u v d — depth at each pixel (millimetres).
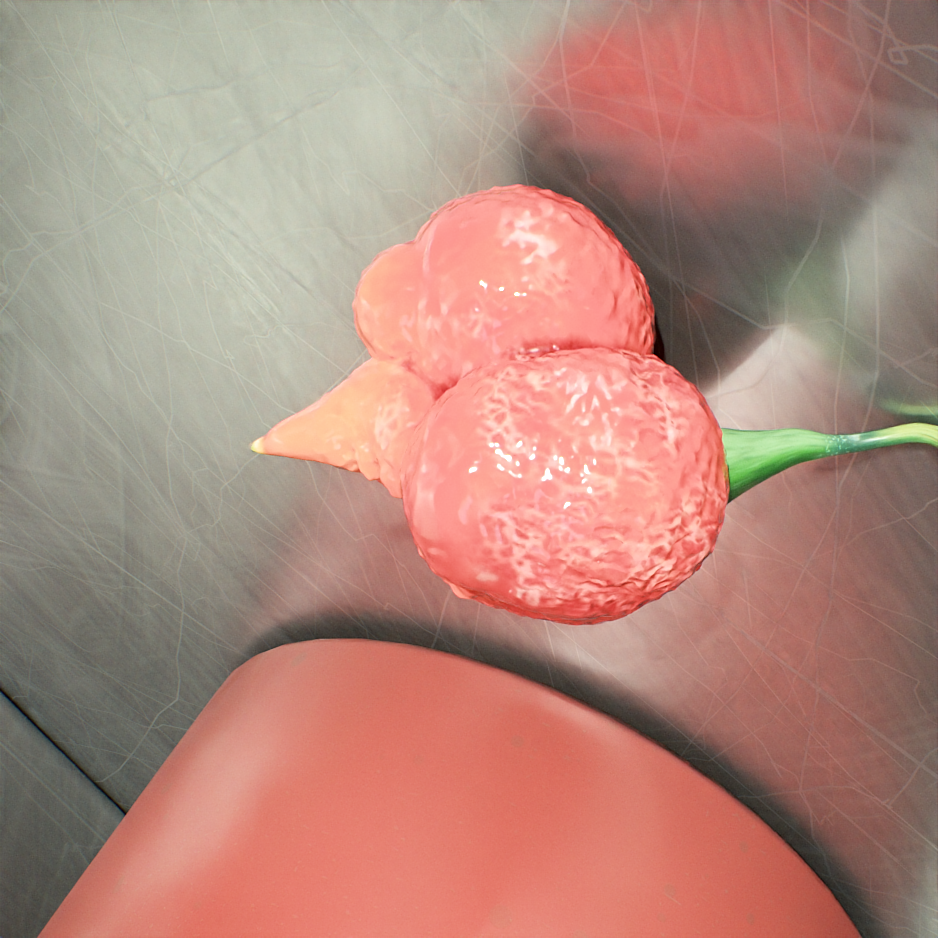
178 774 233
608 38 143
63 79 177
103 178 187
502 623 222
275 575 238
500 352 143
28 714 326
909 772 207
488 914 199
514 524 136
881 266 149
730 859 219
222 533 236
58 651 295
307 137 168
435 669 226
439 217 147
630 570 138
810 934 225
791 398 167
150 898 207
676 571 142
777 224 151
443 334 144
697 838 217
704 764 226
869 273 150
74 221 196
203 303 197
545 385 137
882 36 131
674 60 142
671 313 165
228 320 197
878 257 148
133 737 309
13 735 320
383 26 152
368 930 195
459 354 144
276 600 244
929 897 228
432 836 205
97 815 333
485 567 138
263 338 197
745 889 218
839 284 153
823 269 152
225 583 247
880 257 148
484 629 225
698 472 140
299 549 230
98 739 318
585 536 135
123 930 204
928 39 129
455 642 231
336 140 167
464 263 142
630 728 223
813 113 140
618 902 206
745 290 159
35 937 317
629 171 153
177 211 186
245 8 158
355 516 218
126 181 186
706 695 214
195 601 256
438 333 144
